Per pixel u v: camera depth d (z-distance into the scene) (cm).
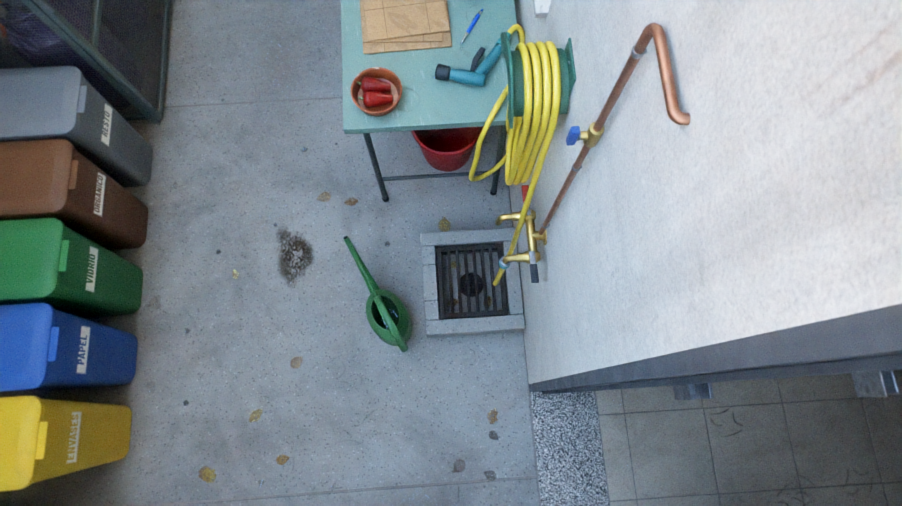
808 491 207.3
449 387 216.2
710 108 61.6
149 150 237.5
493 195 236.7
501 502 205.7
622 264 94.9
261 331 221.4
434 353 219.5
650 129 79.0
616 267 98.3
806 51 45.5
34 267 171.3
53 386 174.4
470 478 207.8
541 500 206.0
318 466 208.6
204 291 225.5
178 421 212.5
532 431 212.4
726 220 59.7
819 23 43.8
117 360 204.5
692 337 69.7
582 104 113.9
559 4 128.3
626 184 90.4
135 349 217.5
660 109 75.1
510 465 209.0
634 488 207.2
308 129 244.2
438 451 210.2
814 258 46.0
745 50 54.2
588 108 109.7
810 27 44.9
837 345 44.0
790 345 50.0
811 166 45.7
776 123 50.0
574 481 207.7
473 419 213.2
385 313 193.3
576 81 117.5
